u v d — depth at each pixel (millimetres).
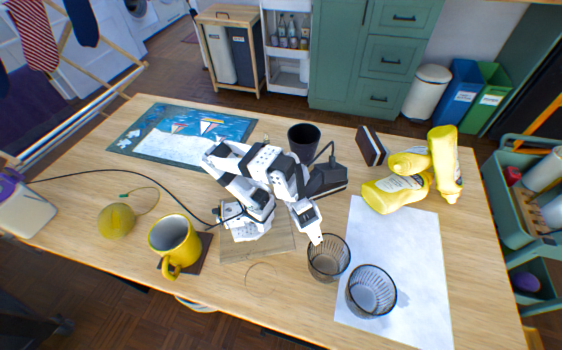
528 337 731
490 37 1751
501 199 626
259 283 500
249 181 473
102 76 2382
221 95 2263
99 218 529
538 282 763
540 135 1649
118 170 702
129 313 1123
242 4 2055
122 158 738
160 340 1053
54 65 852
